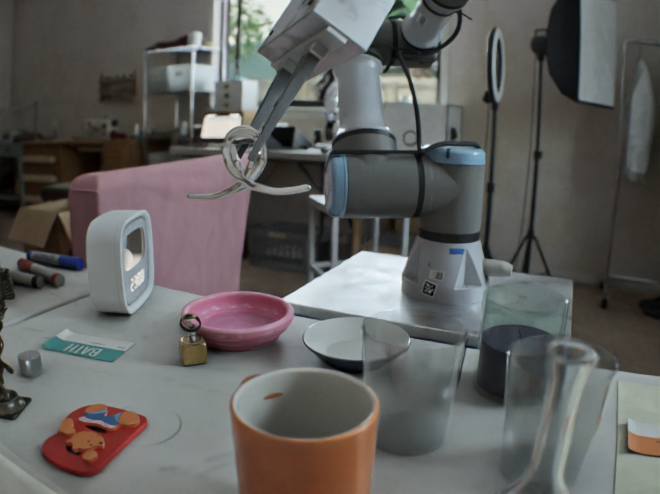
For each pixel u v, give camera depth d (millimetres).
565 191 3176
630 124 2469
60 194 4020
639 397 451
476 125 3333
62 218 1981
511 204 3344
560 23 2378
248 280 3208
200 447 388
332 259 2499
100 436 375
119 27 4415
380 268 891
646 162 2464
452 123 3084
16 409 400
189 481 346
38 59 5000
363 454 264
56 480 326
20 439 366
